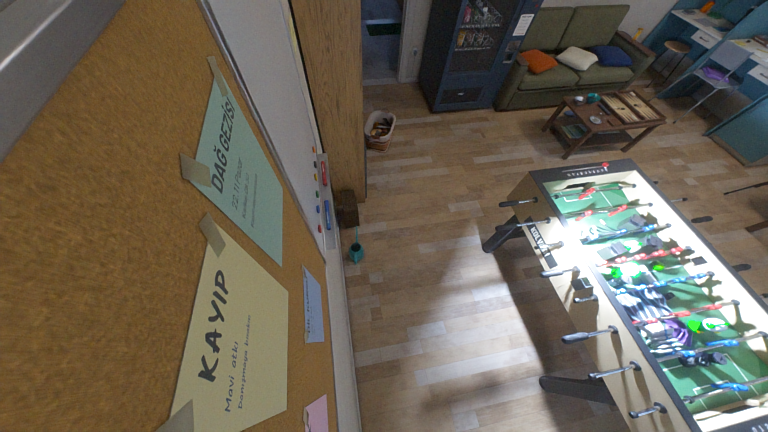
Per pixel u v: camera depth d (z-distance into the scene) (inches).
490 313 75.12
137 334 4.64
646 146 115.46
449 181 100.67
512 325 73.60
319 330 22.84
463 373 66.98
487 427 61.34
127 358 4.39
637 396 41.99
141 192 5.19
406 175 101.48
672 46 129.22
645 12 124.93
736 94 122.04
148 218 5.28
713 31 113.89
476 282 79.83
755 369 44.68
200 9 8.88
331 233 36.76
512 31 93.08
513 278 80.94
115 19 5.16
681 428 36.49
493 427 61.38
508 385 65.95
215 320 7.06
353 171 77.09
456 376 66.57
